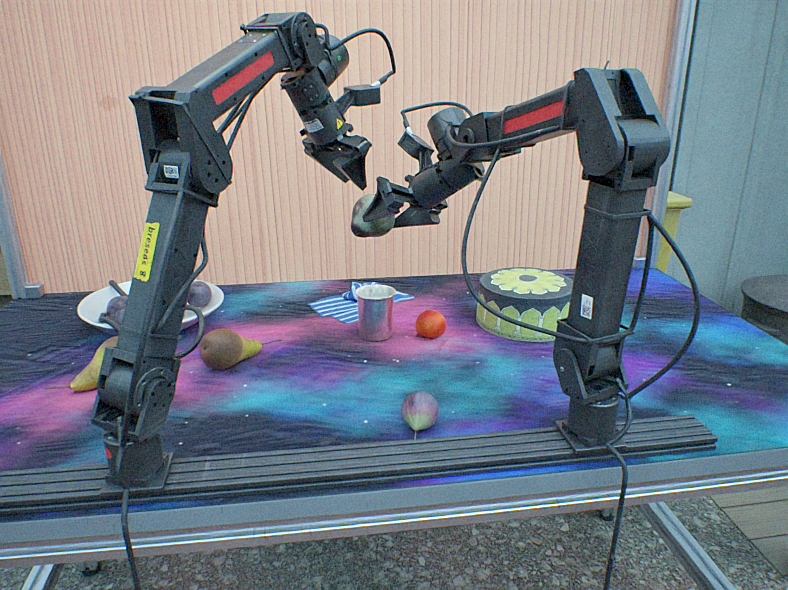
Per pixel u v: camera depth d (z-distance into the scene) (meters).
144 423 0.667
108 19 1.186
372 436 0.838
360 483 0.738
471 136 0.853
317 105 0.888
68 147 1.257
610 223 0.678
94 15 1.180
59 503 0.690
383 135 1.348
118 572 1.591
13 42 1.174
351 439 0.831
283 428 0.855
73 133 1.250
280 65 0.791
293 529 0.750
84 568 1.566
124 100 1.243
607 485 0.783
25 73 1.197
